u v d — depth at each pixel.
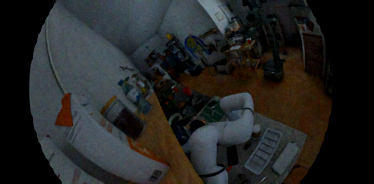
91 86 0.362
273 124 0.349
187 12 2.280
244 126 0.222
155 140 0.250
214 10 1.878
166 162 0.164
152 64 5.611
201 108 0.987
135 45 4.128
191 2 1.838
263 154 0.279
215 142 0.224
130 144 0.130
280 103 0.939
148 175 0.117
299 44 0.868
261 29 1.875
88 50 0.525
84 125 0.075
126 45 3.166
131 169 0.103
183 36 3.577
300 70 0.757
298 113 0.553
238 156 0.380
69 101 0.063
